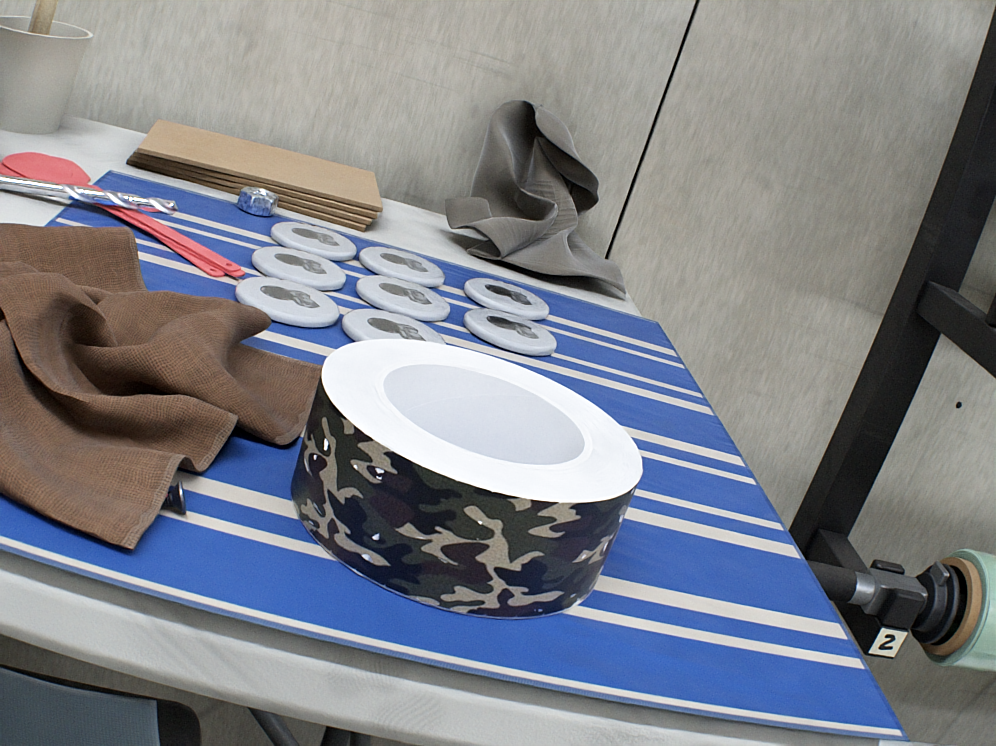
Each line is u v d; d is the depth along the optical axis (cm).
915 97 93.6
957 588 80.8
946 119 94.5
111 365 40.9
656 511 49.0
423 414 44.0
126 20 85.4
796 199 96.3
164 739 69.7
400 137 91.5
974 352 77.8
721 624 41.2
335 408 36.8
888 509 109.3
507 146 84.5
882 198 96.9
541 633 36.9
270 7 86.4
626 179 94.4
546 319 70.9
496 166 84.5
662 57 90.7
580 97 91.5
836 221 97.4
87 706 69.4
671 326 99.8
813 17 90.3
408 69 89.4
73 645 32.4
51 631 32.1
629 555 44.3
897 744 90.7
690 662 37.9
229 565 34.6
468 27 88.5
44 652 107.4
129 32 85.8
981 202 85.0
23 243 48.4
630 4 88.8
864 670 40.8
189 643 32.6
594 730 35.1
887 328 91.1
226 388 42.3
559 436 42.8
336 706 33.8
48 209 60.5
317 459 37.7
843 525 95.1
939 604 81.1
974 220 85.6
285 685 33.4
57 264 49.4
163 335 41.9
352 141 91.2
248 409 42.4
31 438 35.9
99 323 41.4
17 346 36.5
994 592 79.8
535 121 88.6
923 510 109.8
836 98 93.1
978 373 104.5
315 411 38.5
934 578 82.3
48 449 36.1
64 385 39.2
